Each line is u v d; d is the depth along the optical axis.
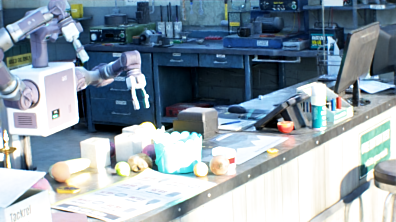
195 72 9.109
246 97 8.072
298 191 3.849
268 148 3.770
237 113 4.543
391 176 4.056
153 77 9.245
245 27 8.127
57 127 3.780
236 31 8.183
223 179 3.333
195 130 4.021
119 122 8.913
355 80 4.605
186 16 9.095
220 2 8.846
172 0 9.183
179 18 9.177
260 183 3.548
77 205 3.064
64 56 10.127
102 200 3.110
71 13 9.712
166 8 9.242
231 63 8.078
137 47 8.592
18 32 3.317
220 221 3.306
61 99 3.802
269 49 7.878
